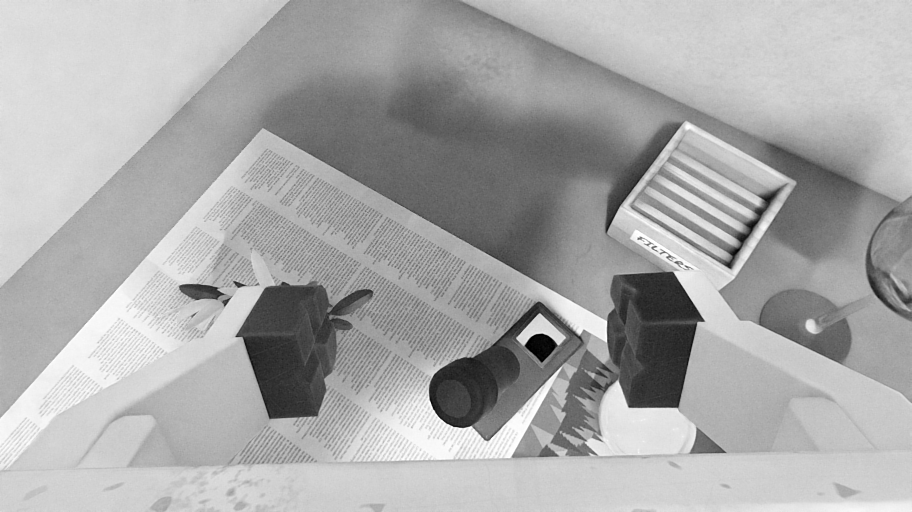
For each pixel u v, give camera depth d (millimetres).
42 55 432
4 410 428
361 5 576
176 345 442
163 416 72
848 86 413
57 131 474
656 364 83
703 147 451
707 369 79
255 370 84
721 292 443
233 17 571
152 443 64
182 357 76
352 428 412
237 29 583
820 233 459
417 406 416
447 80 534
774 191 438
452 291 450
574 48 540
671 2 439
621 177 486
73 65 457
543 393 416
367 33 561
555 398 415
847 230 459
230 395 81
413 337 437
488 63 540
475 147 504
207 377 77
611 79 527
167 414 72
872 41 377
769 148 492
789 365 68
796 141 480
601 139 502
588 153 497
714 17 429
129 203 495
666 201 438
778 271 448
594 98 520
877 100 409
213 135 520
